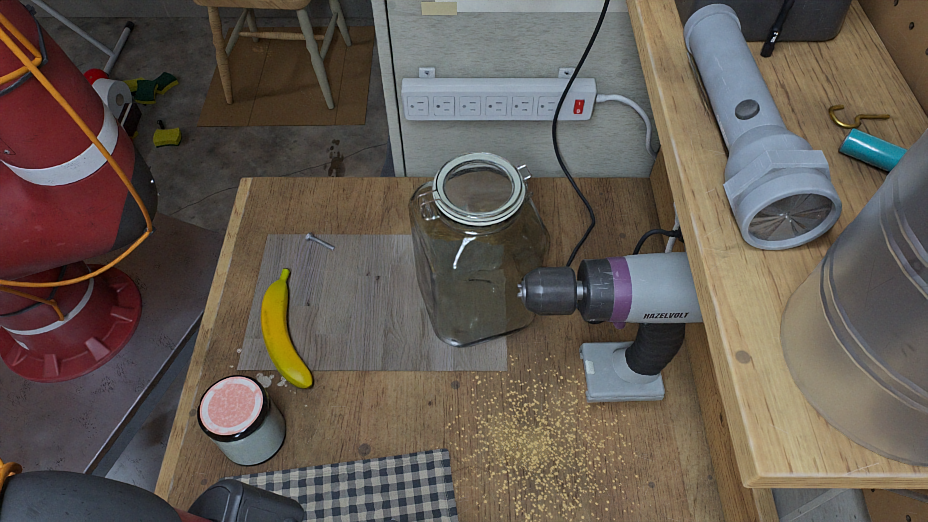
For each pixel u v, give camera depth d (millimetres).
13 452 880
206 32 2656
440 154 992
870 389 243
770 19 405
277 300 811
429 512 690
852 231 246
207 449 732
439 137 963
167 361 962
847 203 341
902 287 214
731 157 323
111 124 624
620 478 712
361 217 928
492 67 856
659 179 920
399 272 871
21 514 288
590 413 756
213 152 2257
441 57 843
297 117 2353
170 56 2566
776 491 621
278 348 771
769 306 305
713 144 367
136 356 964
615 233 910
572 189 958
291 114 2362
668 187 879
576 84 859
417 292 852
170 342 977
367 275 868
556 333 817
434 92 853
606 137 961
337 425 748
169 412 1366
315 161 2230
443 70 861
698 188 348
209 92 2434
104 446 886
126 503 323
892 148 345
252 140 2290
